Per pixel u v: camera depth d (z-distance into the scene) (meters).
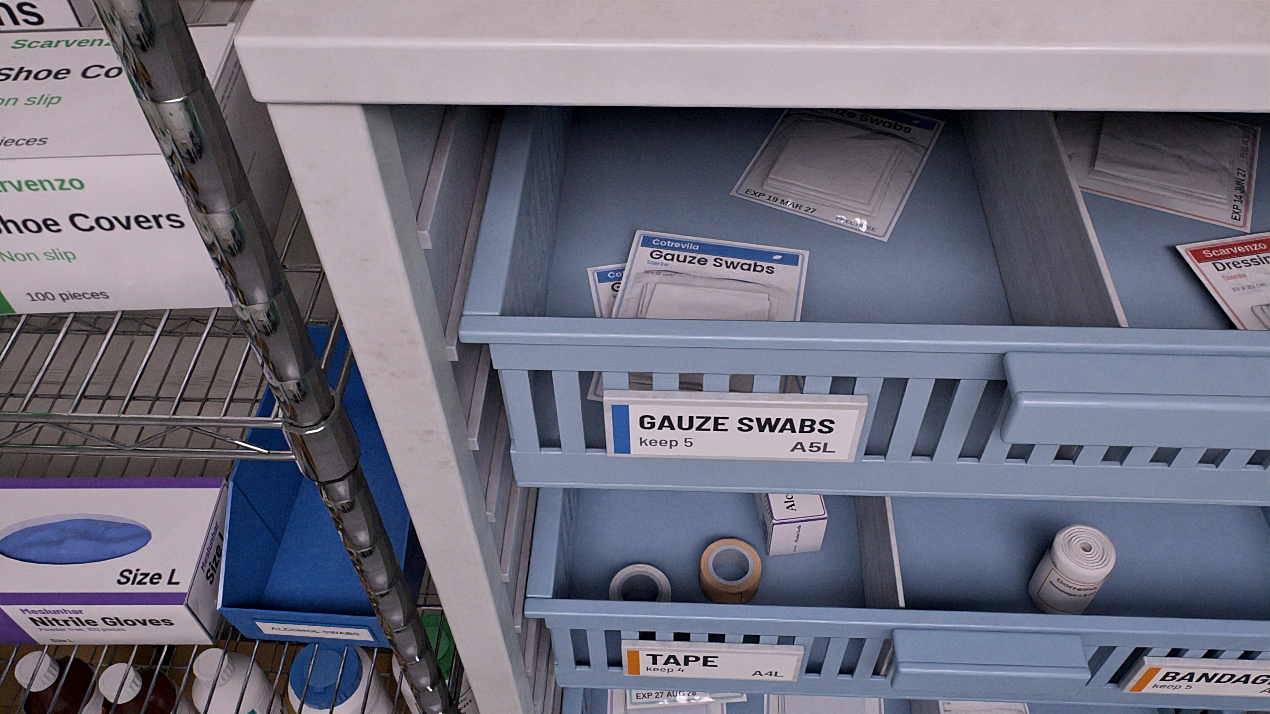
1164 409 0.426
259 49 0.313
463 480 0.507
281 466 0.906
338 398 0.500
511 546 0.635
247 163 0.534
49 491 0.866
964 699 0.757
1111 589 0.810
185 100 0.350
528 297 0.559
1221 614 0.794
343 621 0.802
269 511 0.884
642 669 0.725
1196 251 0.638
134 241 0.502
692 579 0.823
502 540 0.637
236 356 1.159
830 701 1.034
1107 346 0.443
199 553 0.825
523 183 0.521
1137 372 0.437
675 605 0.673
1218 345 0.441
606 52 0.308
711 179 0.709
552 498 0.728
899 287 0.639
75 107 0.488
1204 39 0.301
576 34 0.309
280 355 0.449
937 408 0.577
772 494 0.811
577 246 0.668
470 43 0.309
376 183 0.358
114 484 0.869
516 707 0.717
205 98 0.357
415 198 0.413
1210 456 0.553
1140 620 0.660
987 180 0.674
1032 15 0.311
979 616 0.664
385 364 0.434
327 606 0.865
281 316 0.435
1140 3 0.314
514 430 0.515
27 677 1.086
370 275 0.393
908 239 0.666
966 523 0.851
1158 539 0.838
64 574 0.815
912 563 0.828
